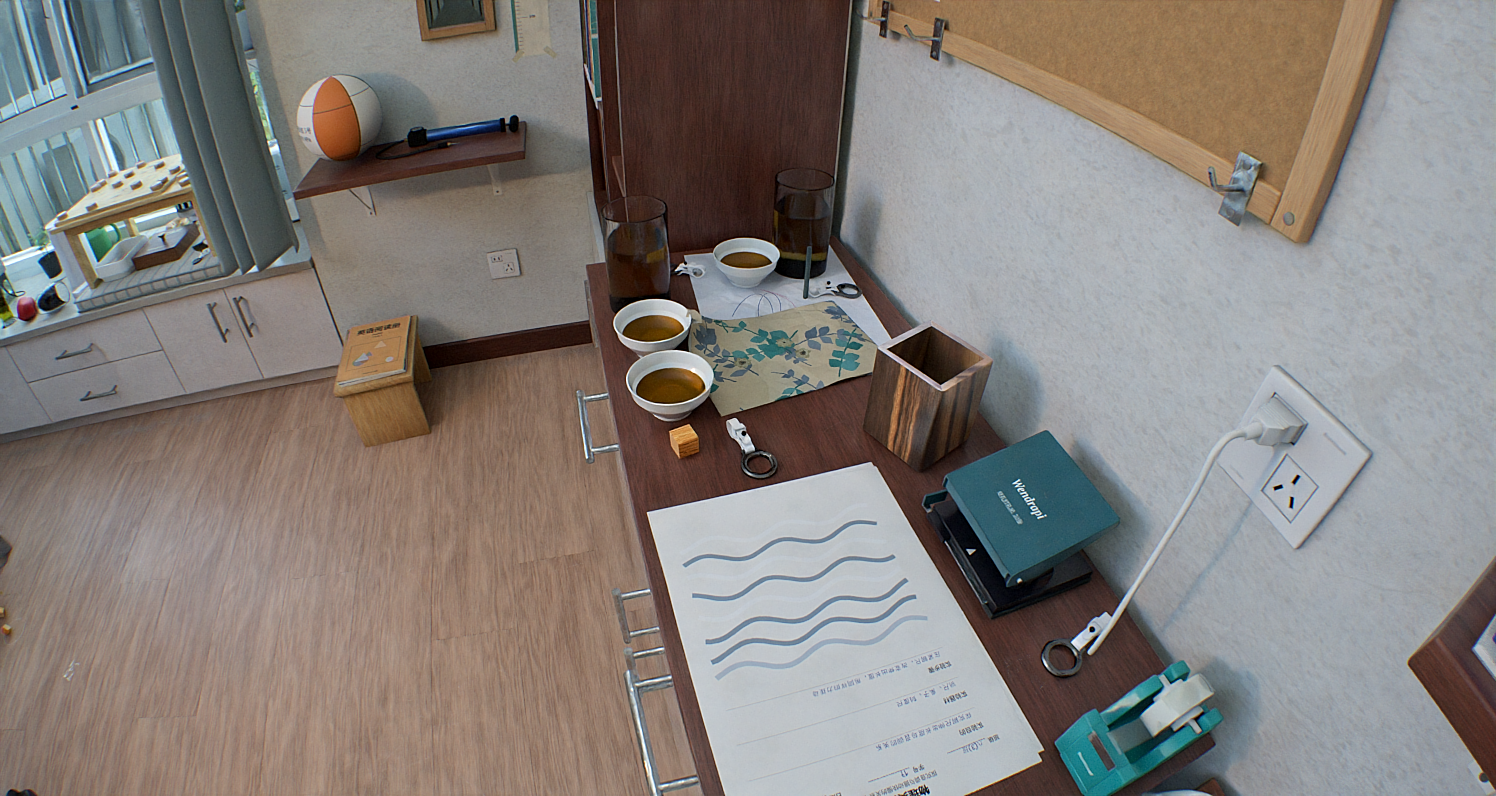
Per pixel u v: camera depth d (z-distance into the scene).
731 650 0.452
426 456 1.636
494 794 0.994
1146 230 0.429
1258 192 0.314
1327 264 0.291
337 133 1.239
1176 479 0.436
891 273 0.849
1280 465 0.335
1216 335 0.383
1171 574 0.447
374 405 1.581
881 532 0.539
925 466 0.590
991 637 0.461
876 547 0.527
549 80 1.521
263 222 1.382
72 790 0.777
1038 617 0.473
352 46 1.300
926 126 0.696
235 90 1.194
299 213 1.502
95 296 1.368
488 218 1.702
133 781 0.843
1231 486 0.384
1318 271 0.298
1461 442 0.219
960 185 0.658
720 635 0.461
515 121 1.474
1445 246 0.216
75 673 0.981
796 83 0.807
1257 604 0.364
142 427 1.639
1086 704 0.412
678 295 0.817
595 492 1.573
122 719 0.937
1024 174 0.554
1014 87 0.538
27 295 1.472
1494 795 0.173
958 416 0.578
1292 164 0.290
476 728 1.090
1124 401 0.483
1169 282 0.417
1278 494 0.337
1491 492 0.201
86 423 1.620
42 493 1.368
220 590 1.241
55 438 1.556
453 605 1.298
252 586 1.265
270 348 1.696
